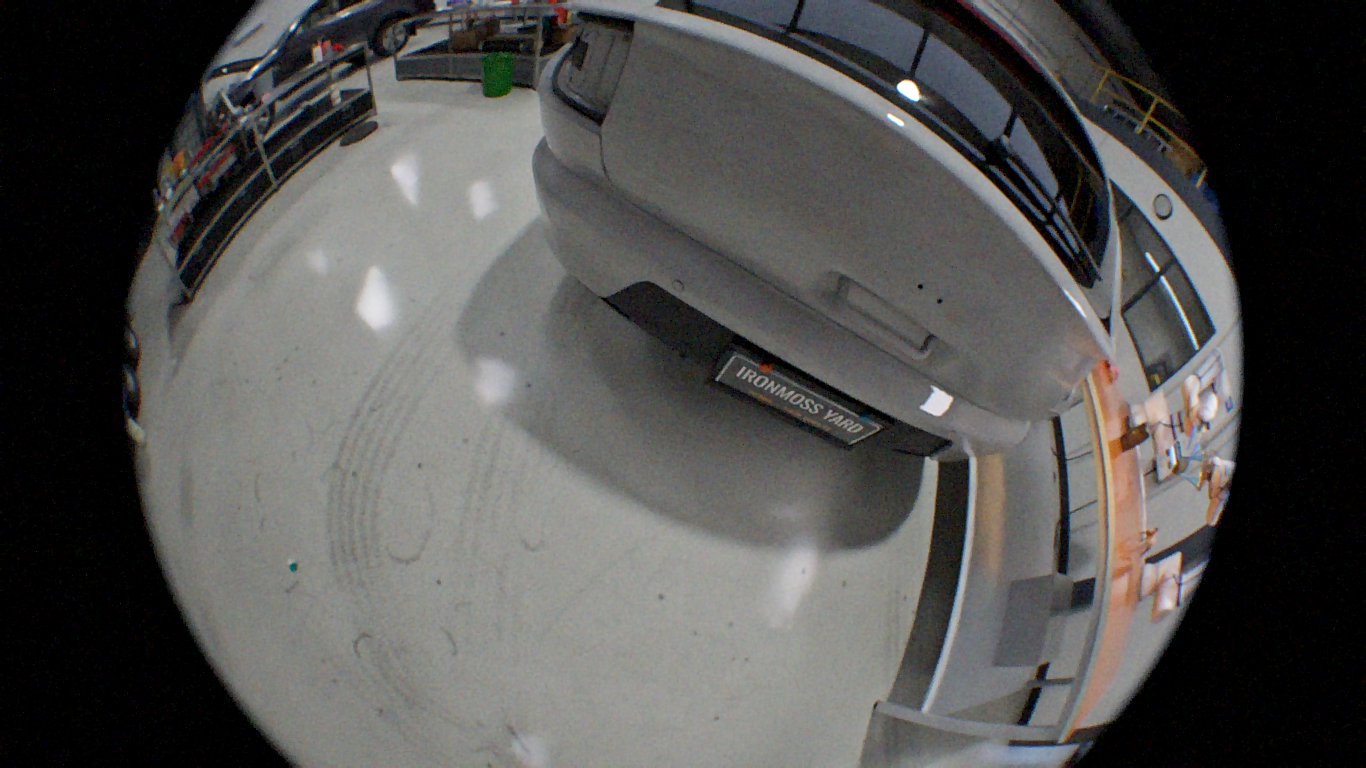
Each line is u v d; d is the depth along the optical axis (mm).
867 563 1078
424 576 731
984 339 409
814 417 738
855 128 310
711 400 1253
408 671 542
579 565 892
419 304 1132
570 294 1321
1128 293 2934
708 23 299
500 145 1723
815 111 318
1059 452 1756
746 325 592
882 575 1063
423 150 1587
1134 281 2703
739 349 654
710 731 685
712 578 960
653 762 589
